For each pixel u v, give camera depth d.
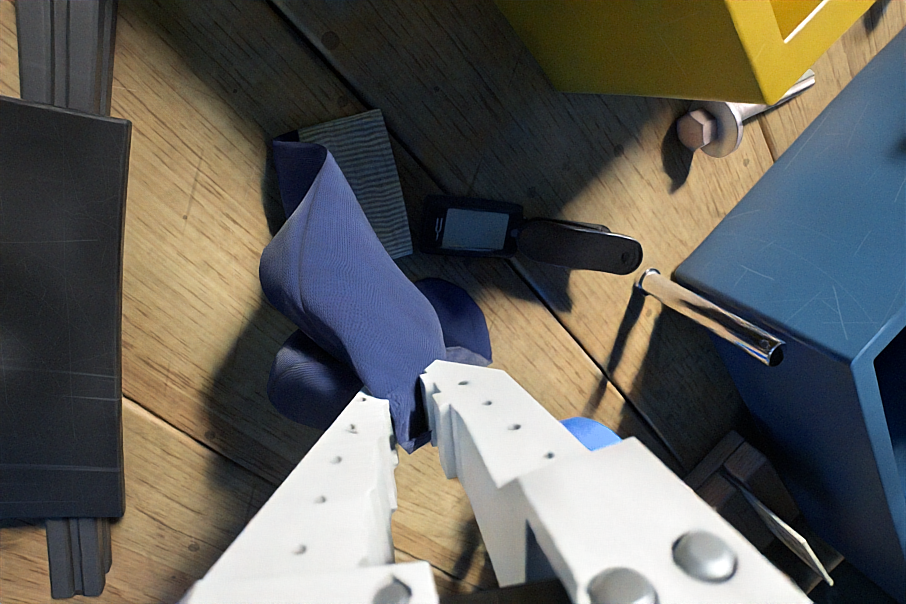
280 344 0.213
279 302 0.122
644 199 0.246
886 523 0.276
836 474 0.285
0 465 0.165
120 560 0.227
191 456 0.218
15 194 0.136
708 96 0.131
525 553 0.061
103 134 0.139
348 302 0.110
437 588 0.310
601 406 0.292
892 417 0.325
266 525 0.067
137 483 0.214
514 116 0.207
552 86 0.207
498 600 0.052
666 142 0.237
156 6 0.150
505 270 0.235
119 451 0.179
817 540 0.509
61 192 0.140
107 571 0.218
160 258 0.182
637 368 0.290
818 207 0.227
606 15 0.138
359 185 0.195
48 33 0.130
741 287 0.232
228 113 0.171
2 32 0.140
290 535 0.065
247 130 0.176
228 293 0.197
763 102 0.115
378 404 0.099
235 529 0.242
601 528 0.050
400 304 0.122
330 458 0.082
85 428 0.171
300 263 0.116
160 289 0.187
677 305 0.236
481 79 0.197
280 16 0.178
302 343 0.128
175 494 0.223
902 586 0.361
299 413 0.135
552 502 0.055
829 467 0.286
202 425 0.214
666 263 0.267
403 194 0.205
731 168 0.257
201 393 0.209
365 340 0.105
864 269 0.193
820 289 0.202
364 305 0.112
